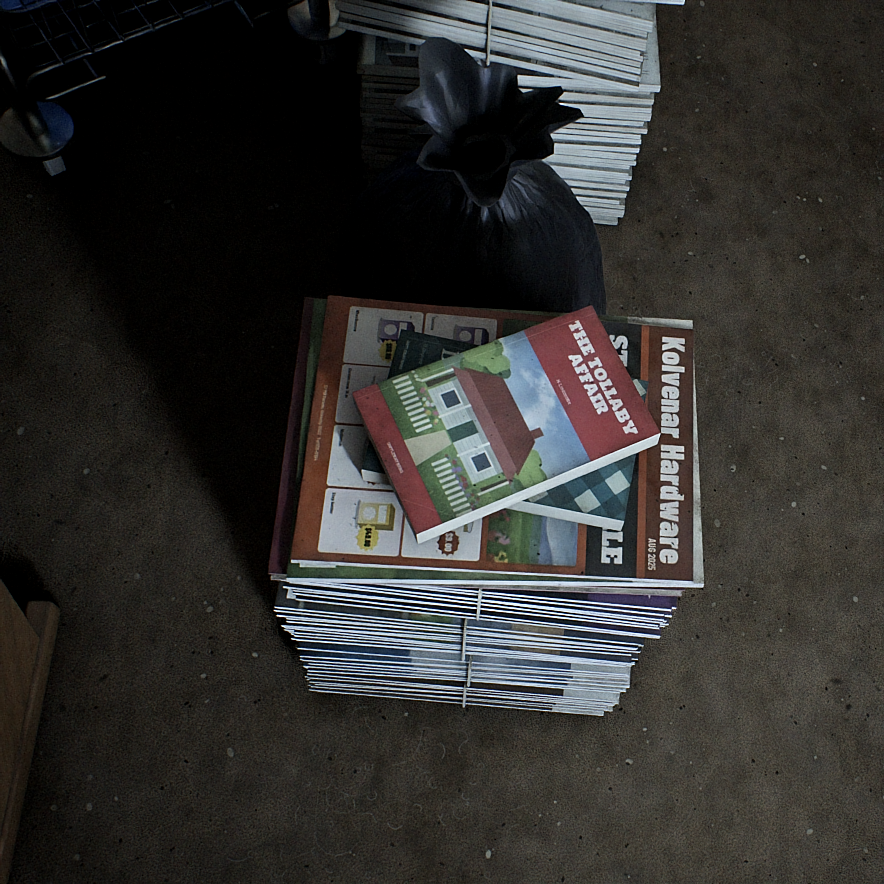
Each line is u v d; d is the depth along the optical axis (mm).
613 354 847
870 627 1243
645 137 1436
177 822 1045
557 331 846
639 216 1389
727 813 1140
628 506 842
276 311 1254
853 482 1306
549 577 813
